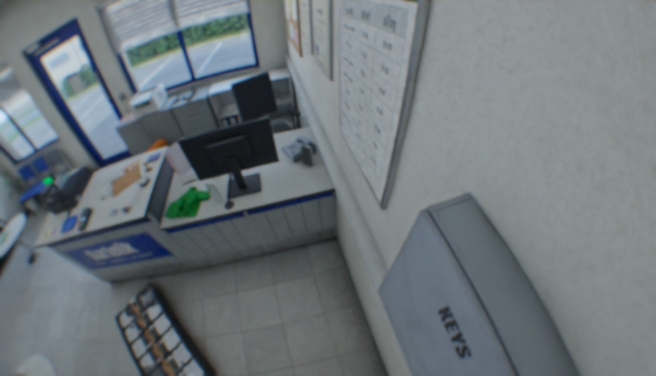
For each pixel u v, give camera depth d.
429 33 0.296
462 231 0.268
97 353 0.978
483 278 0.224
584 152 0.134
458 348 0.240
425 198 0.447
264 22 2.170
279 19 2.201
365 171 0.745
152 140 2.287
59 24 0.973
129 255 1.233
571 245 0.158
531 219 0.210
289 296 1.604
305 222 1.596
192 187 1.348
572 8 0.096
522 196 0.220
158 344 1.109
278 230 1.569
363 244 0.859
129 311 1.212
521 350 0.161
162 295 1.463
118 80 1.861
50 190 0.840
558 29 0.119
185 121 2.318
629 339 0.080
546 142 0.174
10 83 0.913
